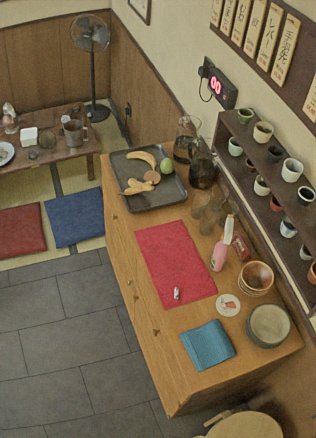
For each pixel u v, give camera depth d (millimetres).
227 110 1250
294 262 1057
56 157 2468
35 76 3002
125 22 2462
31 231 2428
